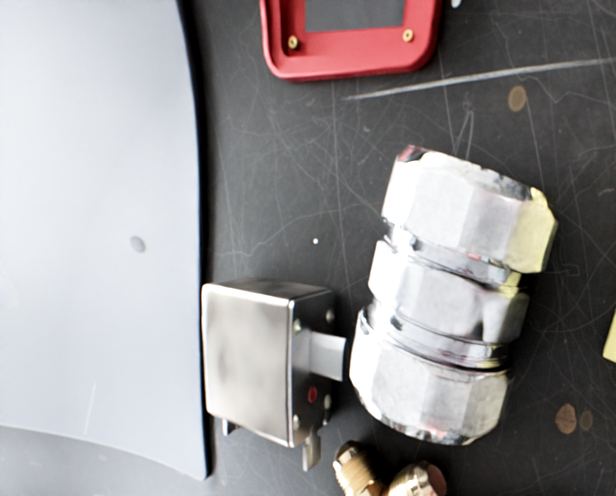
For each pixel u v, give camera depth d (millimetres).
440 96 141
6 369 197
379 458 174
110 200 168
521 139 141
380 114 145
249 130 154
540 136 140
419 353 113
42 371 195
